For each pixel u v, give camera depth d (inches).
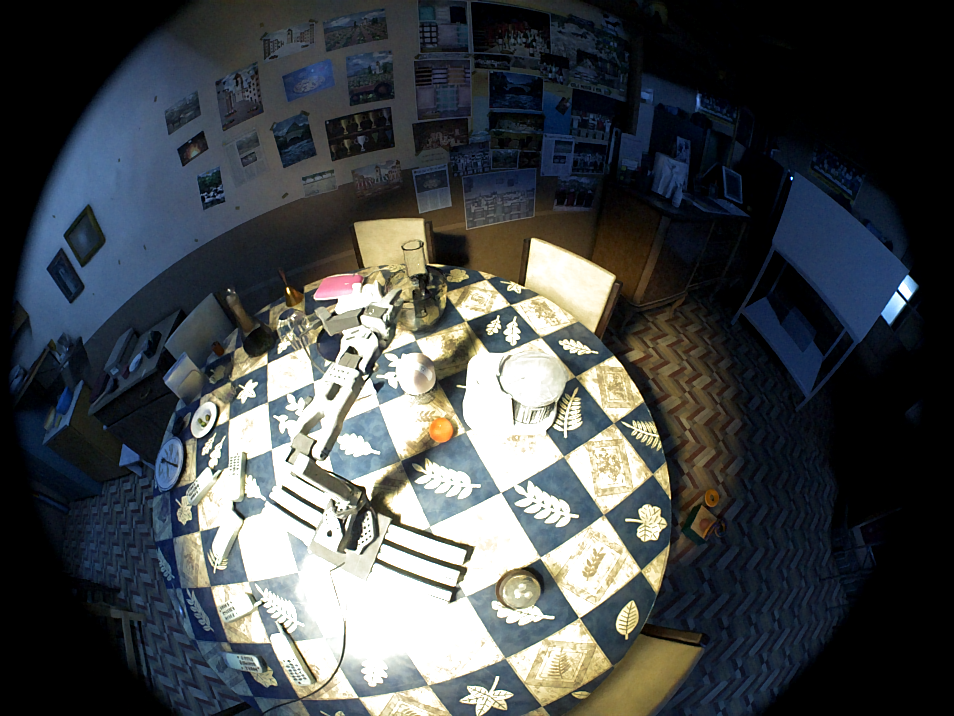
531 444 23.82
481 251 61.00
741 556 31.52
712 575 31.42
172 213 26.40
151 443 38.61
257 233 38.93
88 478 27.79
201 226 31.83
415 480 22.16
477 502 20.92
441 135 39.33
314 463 12.31
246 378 29.21
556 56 30.16
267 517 19.28
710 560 33.72
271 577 15.79
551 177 51.89
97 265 18.75
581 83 35.48
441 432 23.36
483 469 22.63
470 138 41.22
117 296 26.44
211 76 13.52
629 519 18.87
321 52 20.50
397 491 21.56
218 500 19.50
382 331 17.23
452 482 22.02
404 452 23.73
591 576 16.41
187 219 29.19
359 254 43.37
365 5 15.69
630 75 33.61
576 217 61.84
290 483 20.50
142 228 23.48
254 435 24.45
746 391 57.33
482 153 44.08
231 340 33.77
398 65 27.12
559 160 49.07
